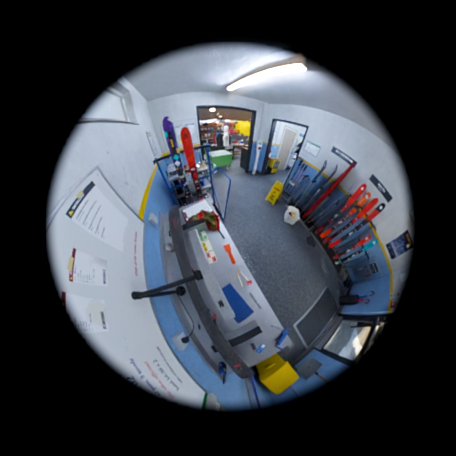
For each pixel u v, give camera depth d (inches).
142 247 16.35
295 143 104.25
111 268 6.27
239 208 87.05
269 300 46.29
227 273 25.52
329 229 56.90
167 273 22.23
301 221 79.36
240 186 107.14
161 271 20.83
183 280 9.84
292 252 64.07
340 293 37.83
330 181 47.87
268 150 94.25
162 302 14.19
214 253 28.71
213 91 28.20
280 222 79.65
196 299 17.43
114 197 9.84
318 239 68.06
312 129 35.84
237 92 30.74
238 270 26.06
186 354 7.35
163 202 43.41
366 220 23.96
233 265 26.87
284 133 85.17
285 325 34.94
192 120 46.94
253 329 13.70
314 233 72.10
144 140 24.15
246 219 80.28
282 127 76.37
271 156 111.63
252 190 103.59
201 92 26.79
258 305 19.88
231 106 45.46
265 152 98.16
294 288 49.04
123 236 11.14
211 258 27.80
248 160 110.66
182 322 14.59
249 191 102.22
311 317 33.96
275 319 17.39
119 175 11.48
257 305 20.30
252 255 63.43
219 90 27.28
